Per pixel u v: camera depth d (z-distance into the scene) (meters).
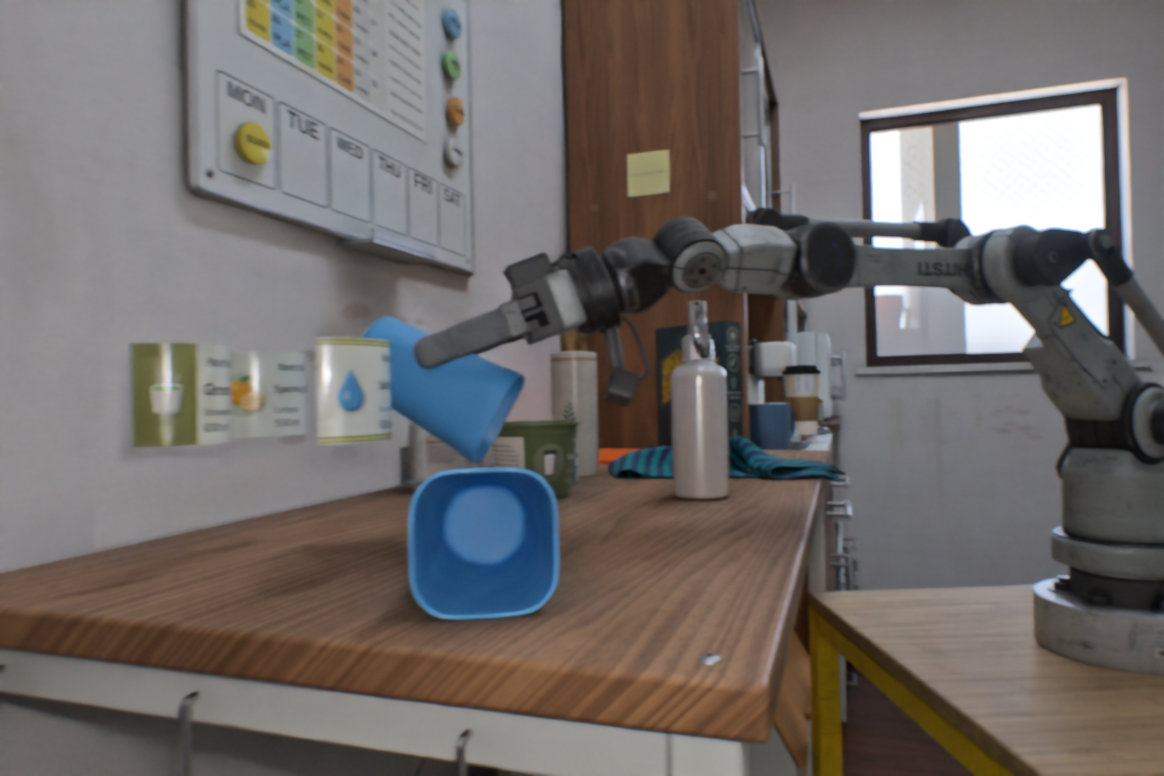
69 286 0.493
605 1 1.355
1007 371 2.529
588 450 0.885
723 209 1.285
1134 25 2.416
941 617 0.783
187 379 0.409
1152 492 0.640
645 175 1.329
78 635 0.343
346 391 0.392
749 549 0.455
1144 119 2.406
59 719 0.480
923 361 2.686
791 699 0.949
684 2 1.308
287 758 0.673
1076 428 0.688
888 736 2.122
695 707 0.252
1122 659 0.627
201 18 0.590
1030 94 2.543
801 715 0.947
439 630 0.310
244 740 0.626
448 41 0.965
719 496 0.667
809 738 1.101
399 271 0.862
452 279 0.979
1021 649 0.684
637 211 1.334
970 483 2.563
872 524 2.663
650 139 1.327
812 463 0.850
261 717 0.320
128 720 0.526
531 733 0.280
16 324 0.461
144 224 0.548
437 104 0.934
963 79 2.576
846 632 0.776
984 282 0.617
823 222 0.527
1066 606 0.662
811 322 2.733
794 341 2.134
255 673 0.311
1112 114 2.503
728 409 1.061
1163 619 0.617
